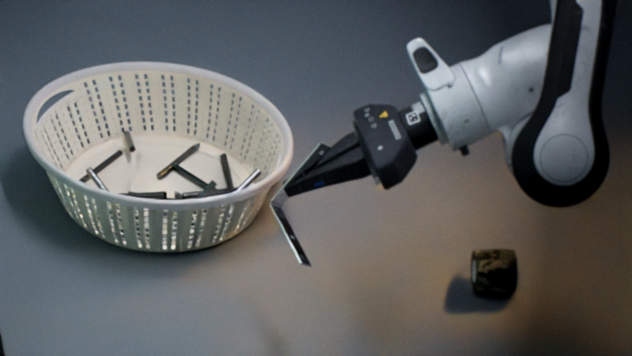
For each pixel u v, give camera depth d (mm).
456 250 1675
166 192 1767
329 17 2164
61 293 1671
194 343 1579
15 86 2074
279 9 2198
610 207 1718
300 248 1461
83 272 1701
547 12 2120
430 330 1564
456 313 1583
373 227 1725
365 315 1594
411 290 1622
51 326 1624
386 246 1692
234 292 1646
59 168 1855
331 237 1716
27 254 1739
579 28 1310
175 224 1731
